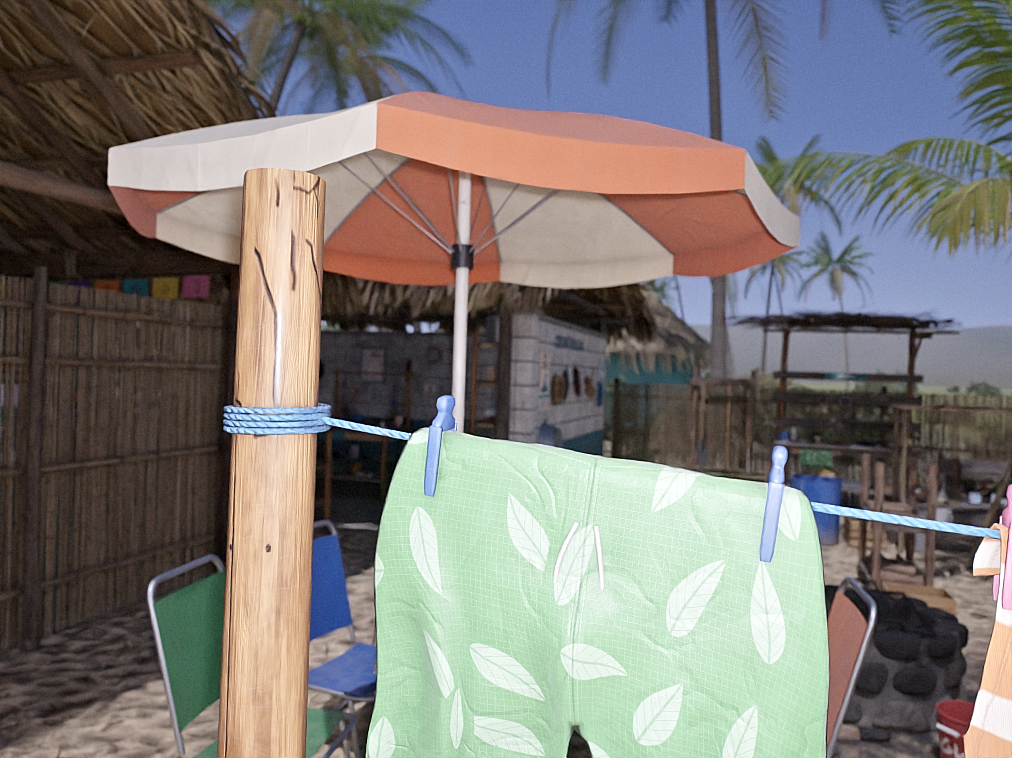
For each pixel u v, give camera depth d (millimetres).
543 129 1340
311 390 744
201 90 4827
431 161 1237
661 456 10843
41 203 6076
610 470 649
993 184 5407
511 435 6878
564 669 639
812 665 599
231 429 721
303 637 745
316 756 3177
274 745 724
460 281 2042
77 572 4636
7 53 4853
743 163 1392
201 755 2548
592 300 11094
